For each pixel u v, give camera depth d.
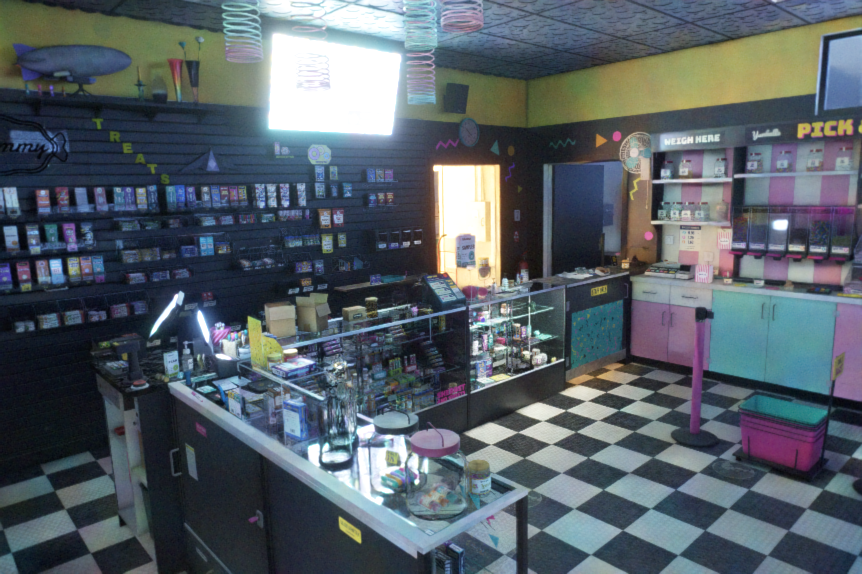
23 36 3.776
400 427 1.654
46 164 3.866
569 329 5.200
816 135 4.743
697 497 3.413
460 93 6.068
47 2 3.823
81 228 3.973
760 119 5.284
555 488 3.559
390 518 1.553
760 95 5.258
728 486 3.526
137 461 2.960
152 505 2.738
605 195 8.300
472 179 7.971
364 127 5.204
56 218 3.987
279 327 3.515
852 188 4.838
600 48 5.596
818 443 3.613
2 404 3.895
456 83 6.001
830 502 3.322
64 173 3.990
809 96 4.985
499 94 6.801
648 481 3.612
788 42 5.045
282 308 3.500
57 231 4.000
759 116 5.286
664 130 5.940
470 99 6.498
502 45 5.381
